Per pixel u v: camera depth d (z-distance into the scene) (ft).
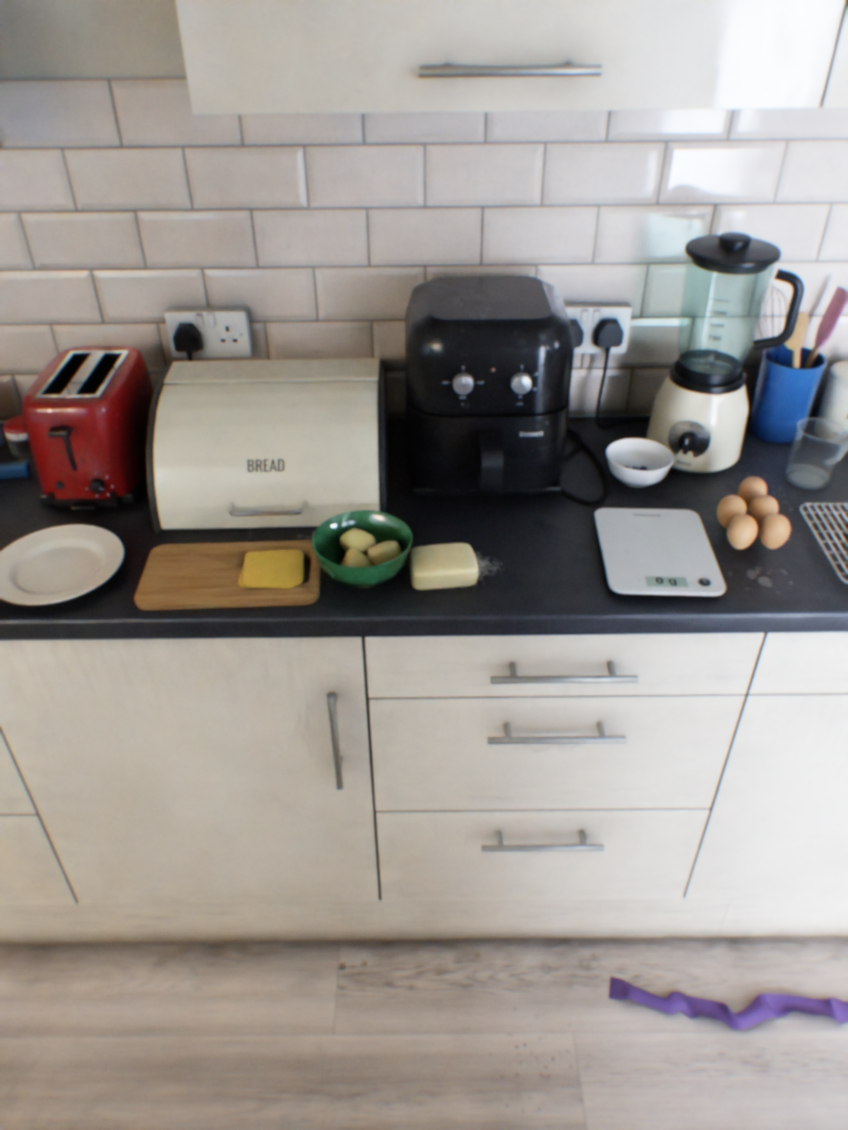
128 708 4.499
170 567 4.309
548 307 4.426
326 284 5.111
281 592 4.141
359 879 5.443
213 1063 5.288
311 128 4.602
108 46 4.394
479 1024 5.459
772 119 4.587
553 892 5.539
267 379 4.733
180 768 4.790
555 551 4.452
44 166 4.713
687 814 5.057
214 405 4.588
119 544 4.435
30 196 4.806
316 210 4.866
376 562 4.184
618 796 4.953
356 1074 5.230
